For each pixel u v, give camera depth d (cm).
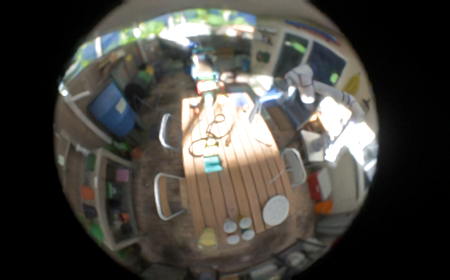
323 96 186.2
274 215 47.4
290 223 83.7
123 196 84.7
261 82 277.2
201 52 432.5
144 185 118.5
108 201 62.9
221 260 57.8
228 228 43.0
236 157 76.0
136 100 156.8
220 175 67.9
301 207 95.7
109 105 73.7
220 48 389.0
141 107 211.5
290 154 80.4
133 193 107.5
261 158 74.7
